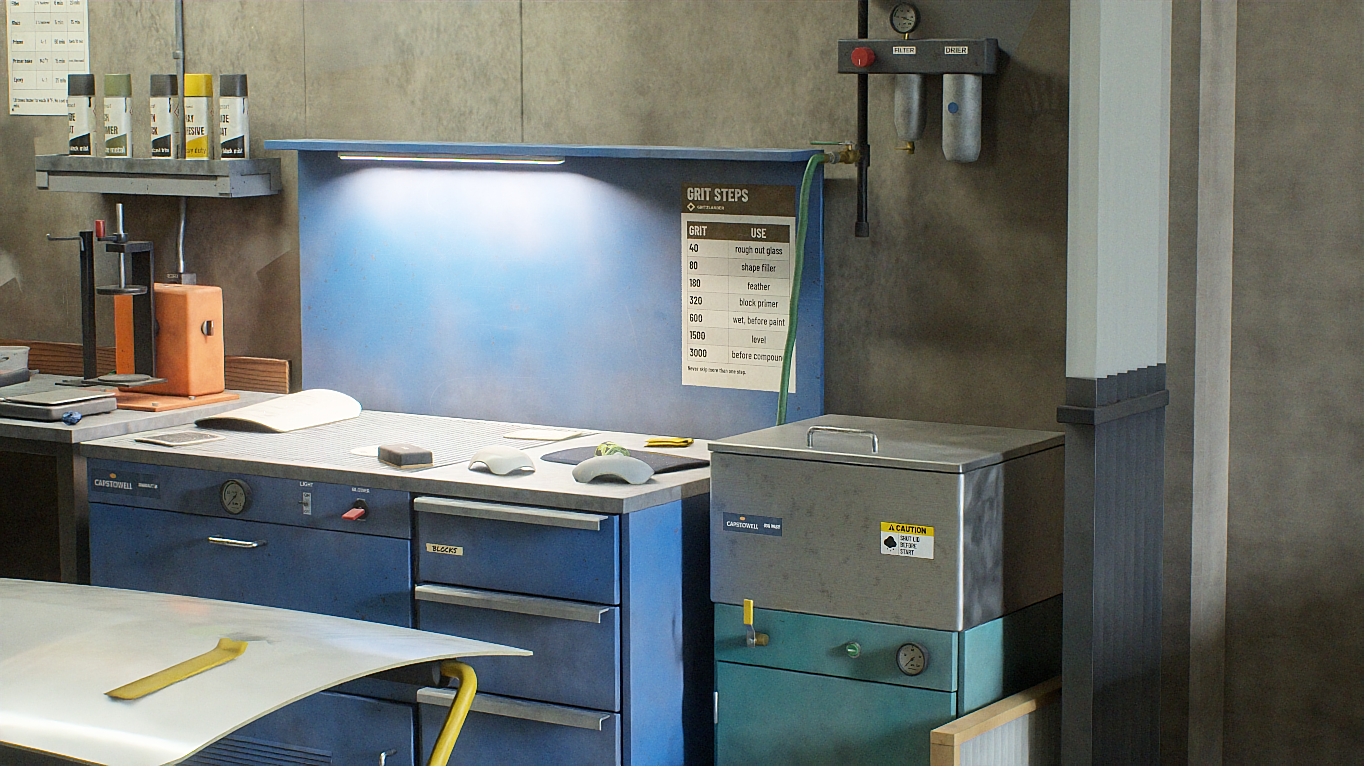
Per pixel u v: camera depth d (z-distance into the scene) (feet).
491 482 17.913
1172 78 17.259
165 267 22.569
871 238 19.043
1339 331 17.328
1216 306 17.473
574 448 19.109
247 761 19.212
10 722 11.278
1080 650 16.834
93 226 22.953
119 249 21.068
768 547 17.450
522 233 20.434
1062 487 17.843
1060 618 17.941
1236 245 17.634
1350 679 17.523
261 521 18.963
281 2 21.629
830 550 17.210
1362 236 17.185
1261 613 17.799
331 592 18.649
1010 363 18.574
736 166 19.389
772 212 19.269
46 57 23.035
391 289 21.147
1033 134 18.311
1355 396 17.315
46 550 23.639
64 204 23.105
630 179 19.875
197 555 19.269
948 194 18.692
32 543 23.721
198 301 21.317
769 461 17.381
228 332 22.275
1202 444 17.447
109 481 19.648
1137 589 17.339
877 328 19.091
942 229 18.744
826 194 19.197
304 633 12.444
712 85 19.600
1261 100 17.445
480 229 20.636
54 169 22.205
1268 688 17.826
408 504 18.216
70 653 12.014
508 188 20.460
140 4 22.421
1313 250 17.364
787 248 19.235
